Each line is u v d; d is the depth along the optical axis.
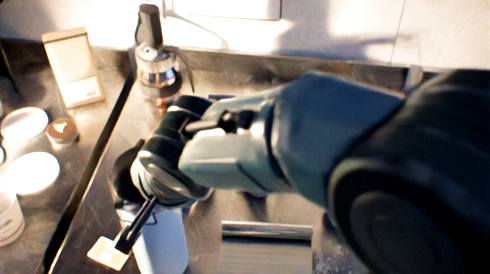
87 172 1.041
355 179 0.222
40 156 1.039
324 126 0.253
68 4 1.143
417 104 0.234
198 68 1.193
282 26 1.102
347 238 0.252
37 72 1.234
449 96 0.228
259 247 0.870
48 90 1.188
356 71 1.132
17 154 1.052
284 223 0.876
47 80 1.213
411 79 1.152
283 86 0.295
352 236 0.248
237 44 1.153
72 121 1.088
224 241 0.879
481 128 0.209
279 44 1.136
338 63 1.124
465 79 0.236
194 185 0.392
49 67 1.246
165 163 0.384
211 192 0.954
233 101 0.334
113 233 0.895
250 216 0.916
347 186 0.229
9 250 0.897
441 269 0.211
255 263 0.849
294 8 1.066
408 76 1.147
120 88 1.190
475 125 0.210
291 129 0.264
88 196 0.951
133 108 1.114
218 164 0.328
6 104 1.157
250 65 1.164
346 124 0.246
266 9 1.045
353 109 0.251
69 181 1.002
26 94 1.180
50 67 1.246
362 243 0.242
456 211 0.190
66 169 1.023
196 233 0.893
